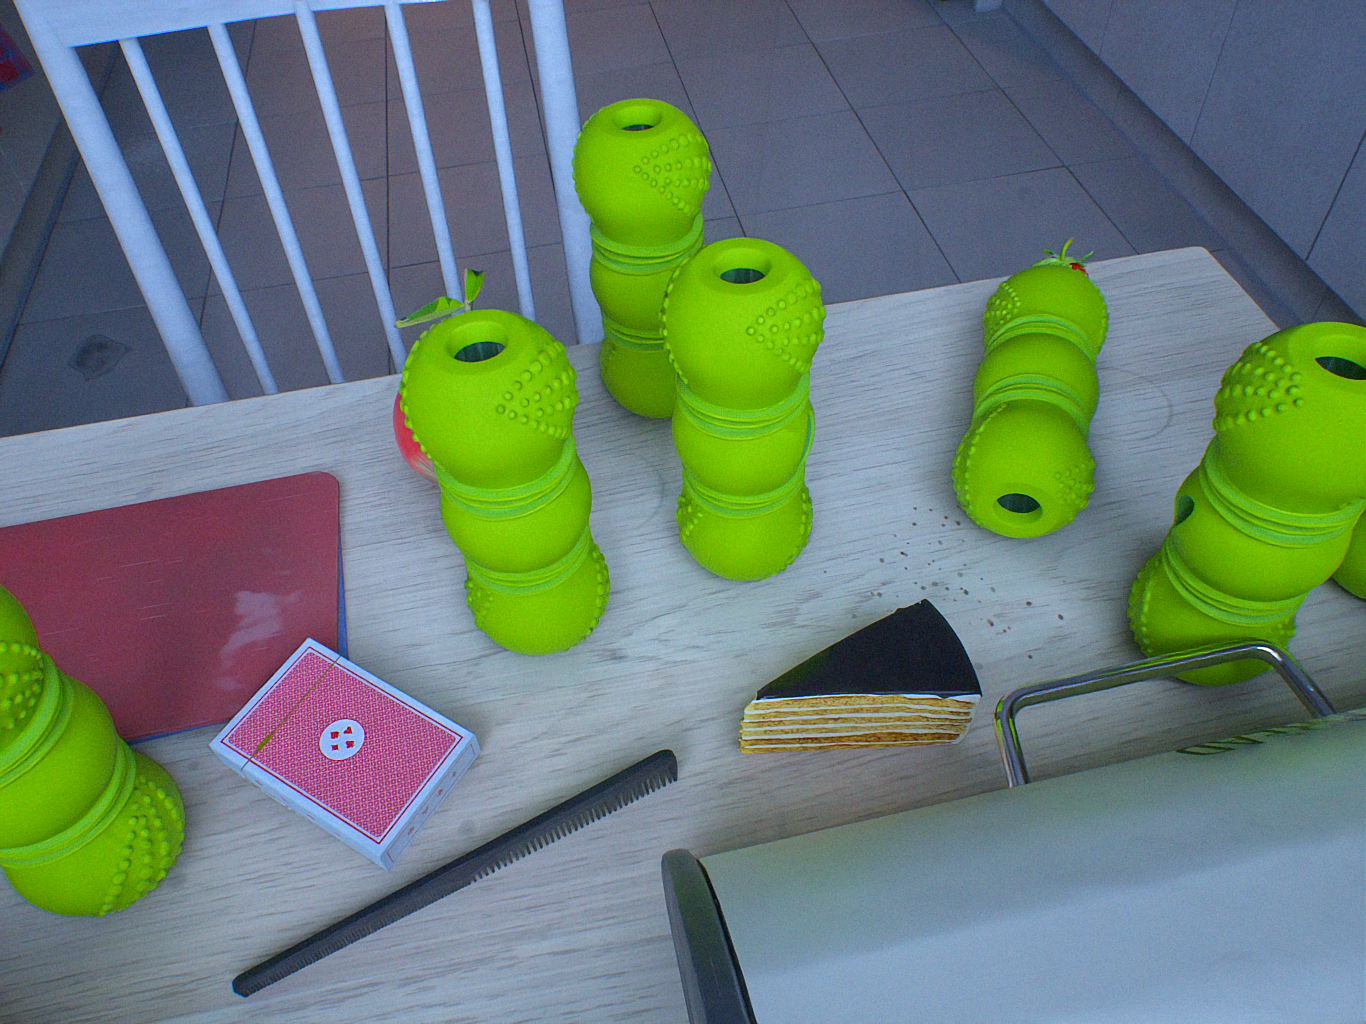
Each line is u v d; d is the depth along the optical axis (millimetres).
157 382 1780
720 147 2198
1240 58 1662
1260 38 1610
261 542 524
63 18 775
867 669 416
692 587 503
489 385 359
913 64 2400
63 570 518
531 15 826
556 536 413
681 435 441
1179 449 547
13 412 1746
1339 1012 209
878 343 615
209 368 976
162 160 2272
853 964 236
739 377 393
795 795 430
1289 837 255
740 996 229
